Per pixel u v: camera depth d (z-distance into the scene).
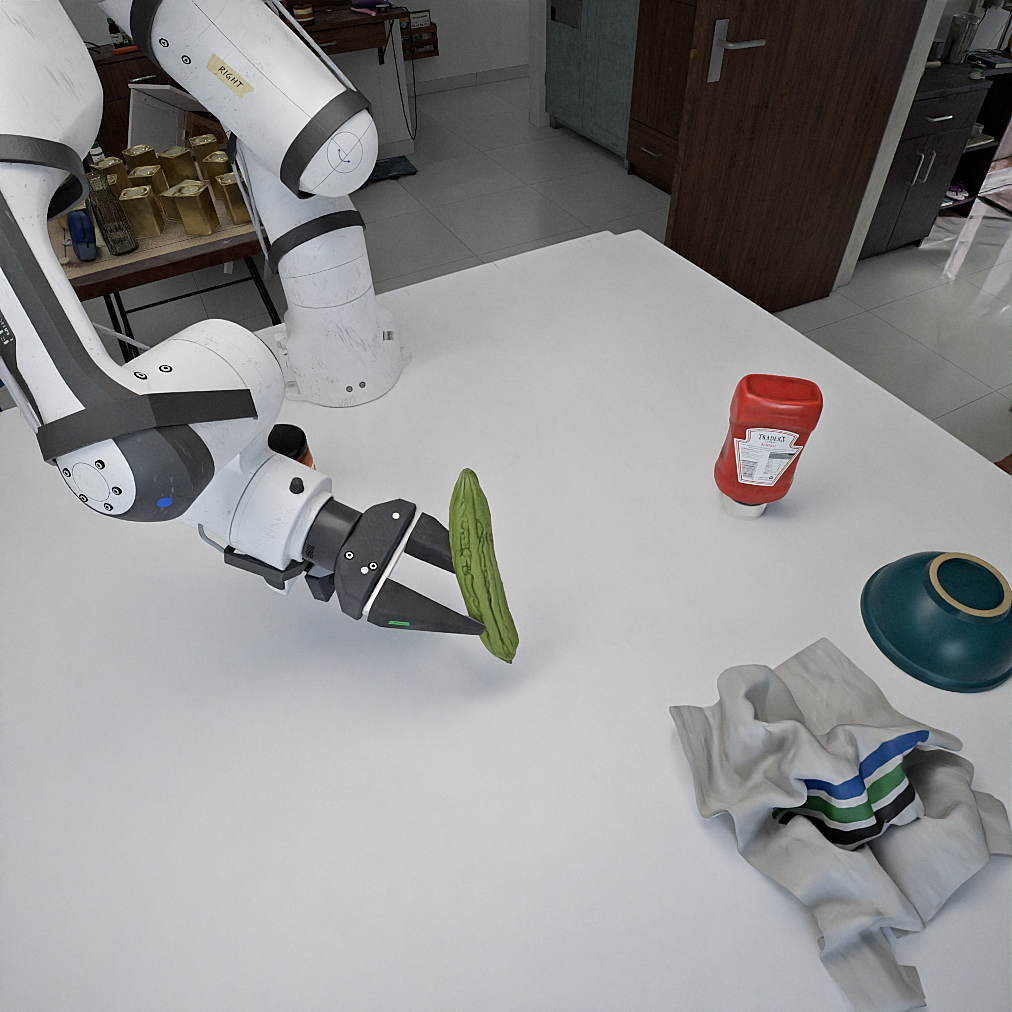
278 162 0.630
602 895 0.490
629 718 0.585
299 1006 0.445
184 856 0.513
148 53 0.559
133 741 0.579
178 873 0.505
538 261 1.150
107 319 2.764
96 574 0.708
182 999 0.447
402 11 3.106
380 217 3.344
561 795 0.541
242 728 0.587
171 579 0.701
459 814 0.533
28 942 0.471
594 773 0.553
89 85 0.399
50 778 0.557
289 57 0.591
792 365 0.930
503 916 0.482
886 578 0.636
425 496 0.775
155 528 0.752
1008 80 2.828
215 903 0.490
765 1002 0.439
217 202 1.985
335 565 0.543
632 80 3.320
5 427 0.885
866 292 2.752
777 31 1.815
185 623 0.663
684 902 0.484
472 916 0.482
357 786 0.550
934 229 3.153
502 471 0.799
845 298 2.721
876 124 2.201
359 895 0.493
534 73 4.017
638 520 0.741
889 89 2.121
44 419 0.401
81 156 0.411
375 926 0.479
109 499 0.408
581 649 0.633
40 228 0.372
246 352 0.483
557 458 0.812
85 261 1.755
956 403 2.247
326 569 0.584
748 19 1.755
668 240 2.179
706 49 1.766
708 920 0.476
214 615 0.669
